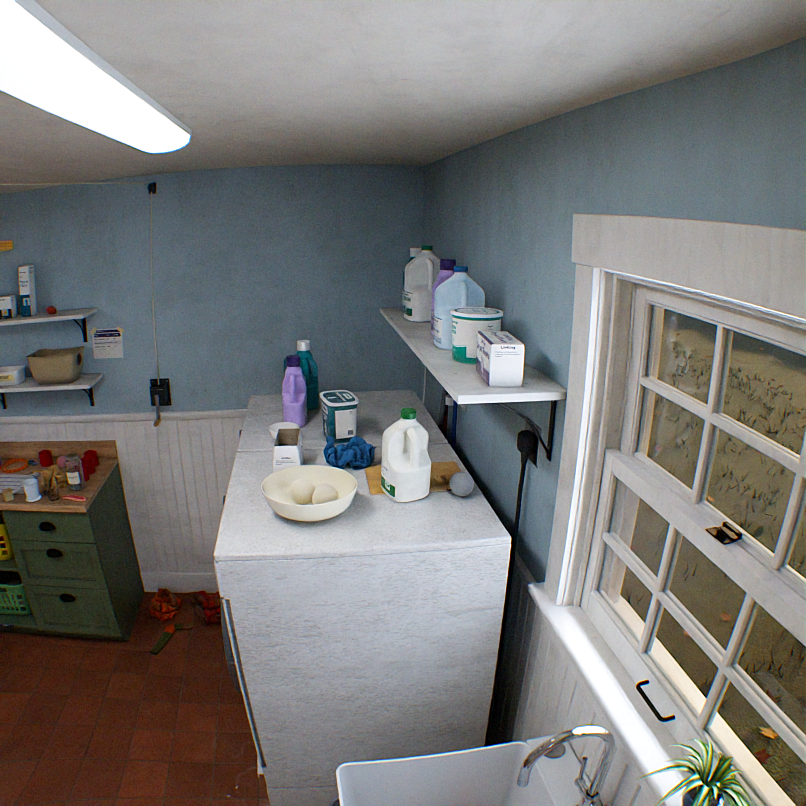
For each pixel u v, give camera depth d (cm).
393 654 156.3
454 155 239.0
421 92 120.1
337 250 303.2
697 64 76.3
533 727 165.2
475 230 216.1
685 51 71.3
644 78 90.5
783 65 62.6
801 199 63.8
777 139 66.2
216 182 281.7
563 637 135.8
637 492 121.1
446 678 162.4
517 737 179.2
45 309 281.0
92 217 273.1
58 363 269.9
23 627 266.9
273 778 165.6
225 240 291.2
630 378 130.6
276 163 273.7
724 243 79.1
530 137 157.0
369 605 150.1
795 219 65.6
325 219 297.5
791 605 72.3
